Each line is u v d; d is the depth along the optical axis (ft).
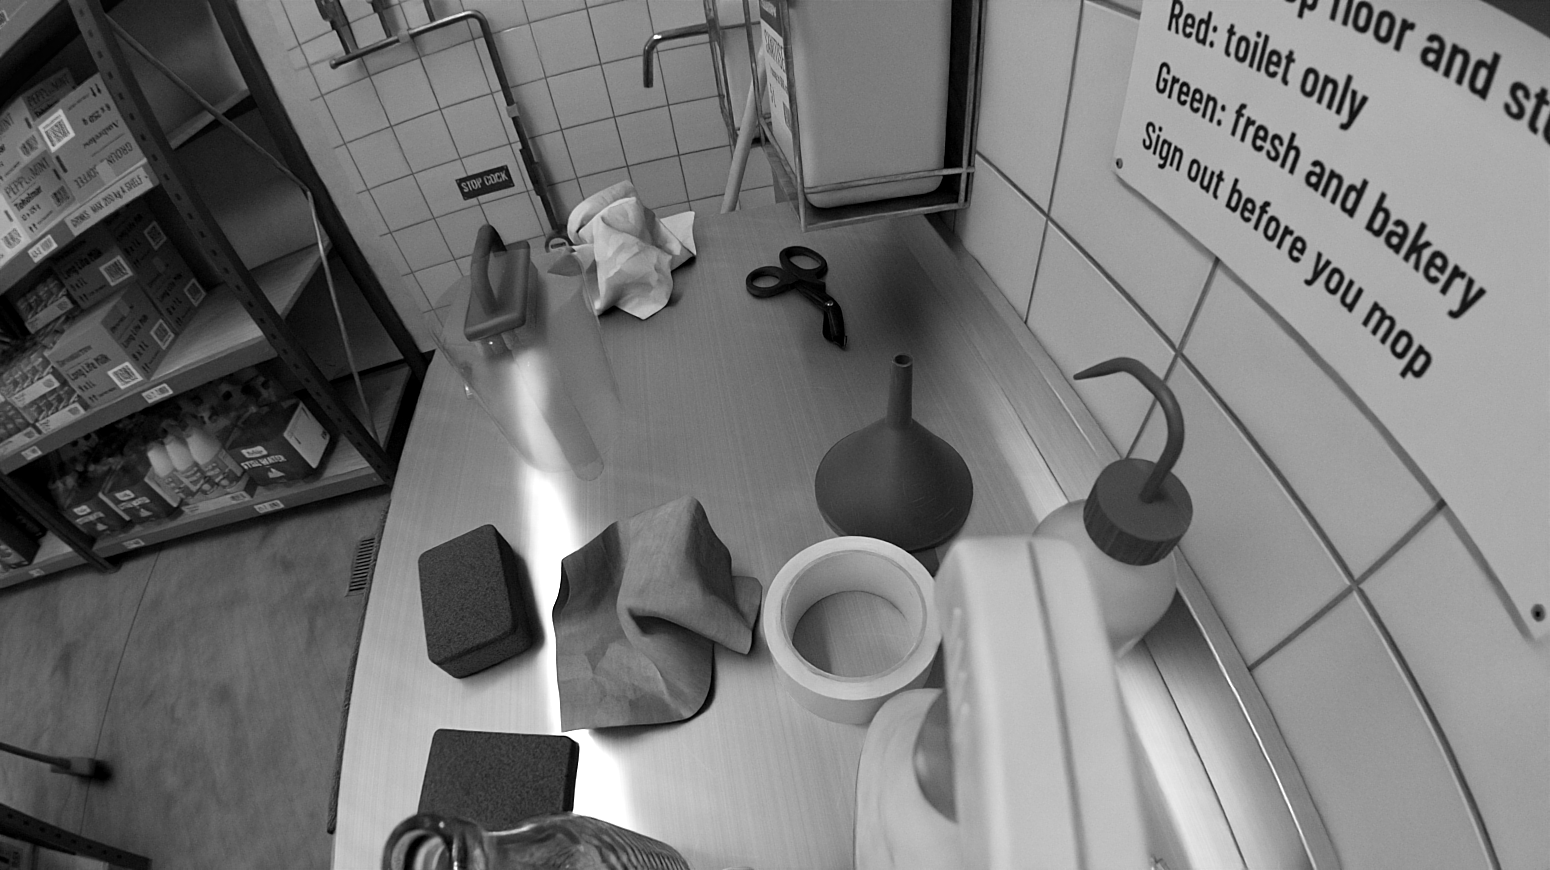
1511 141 0.300
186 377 3.892
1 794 3.284
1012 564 0.331
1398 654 0.568
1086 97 0.997
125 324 3.610
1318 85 0.511
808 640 1.220
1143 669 1.088
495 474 1.604
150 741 3.923
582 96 4.687
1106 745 0.255
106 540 5.060
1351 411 0.616
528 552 1.427
